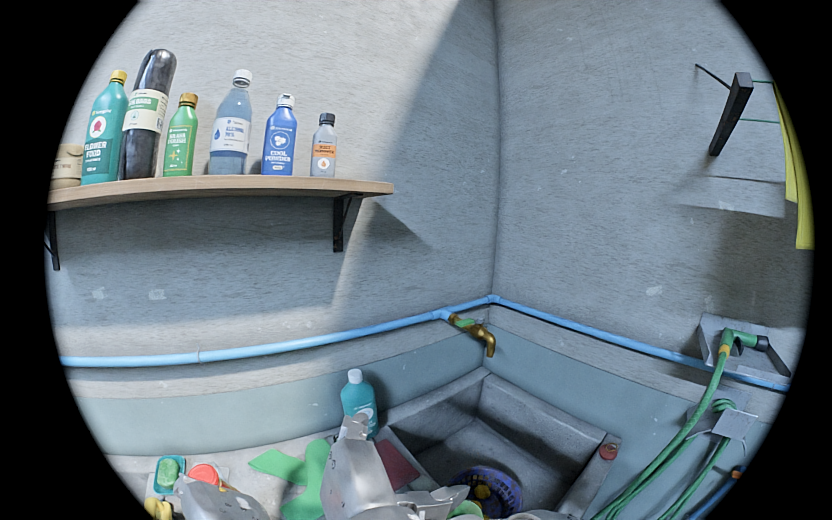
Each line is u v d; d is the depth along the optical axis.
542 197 0.683
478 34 0.657
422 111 0.583
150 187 0.176
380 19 0.450
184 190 0.213
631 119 0.428
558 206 0.643
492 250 0.837
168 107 0.233
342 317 0.538
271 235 0.419
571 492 0.320
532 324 0.732
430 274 0.681
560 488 0.481
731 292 0.261
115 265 0.208
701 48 0.205
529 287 0.741
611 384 0.498
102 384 0.155
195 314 0.330
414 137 0.582
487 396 0.811
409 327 0.663
